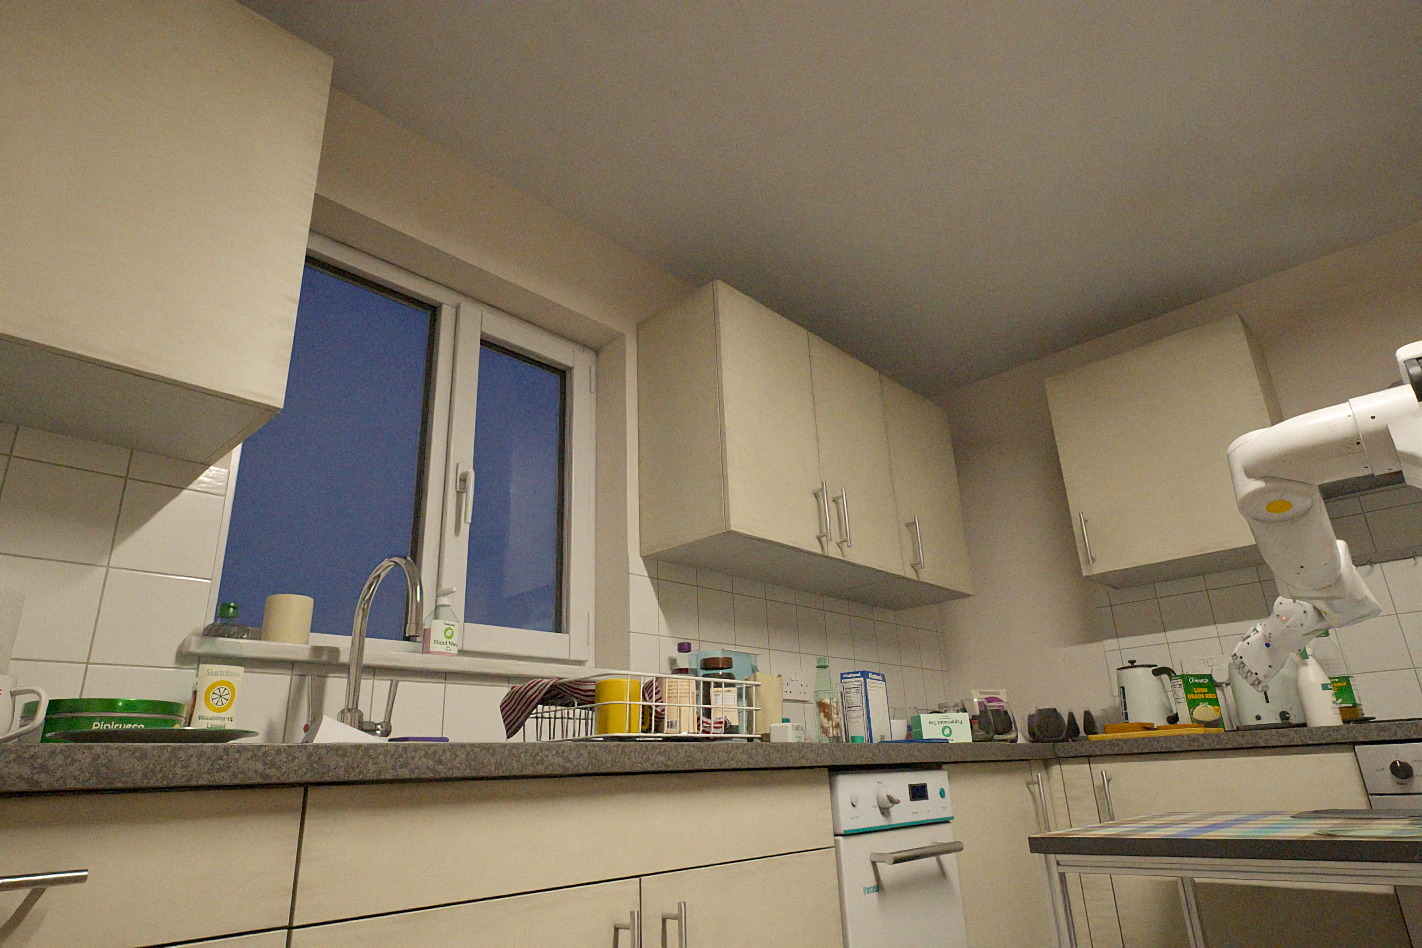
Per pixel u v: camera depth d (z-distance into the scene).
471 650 1.864
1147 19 1.785
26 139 1.103
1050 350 3.193
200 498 1.434
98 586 1.294
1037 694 2.975
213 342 1.211
